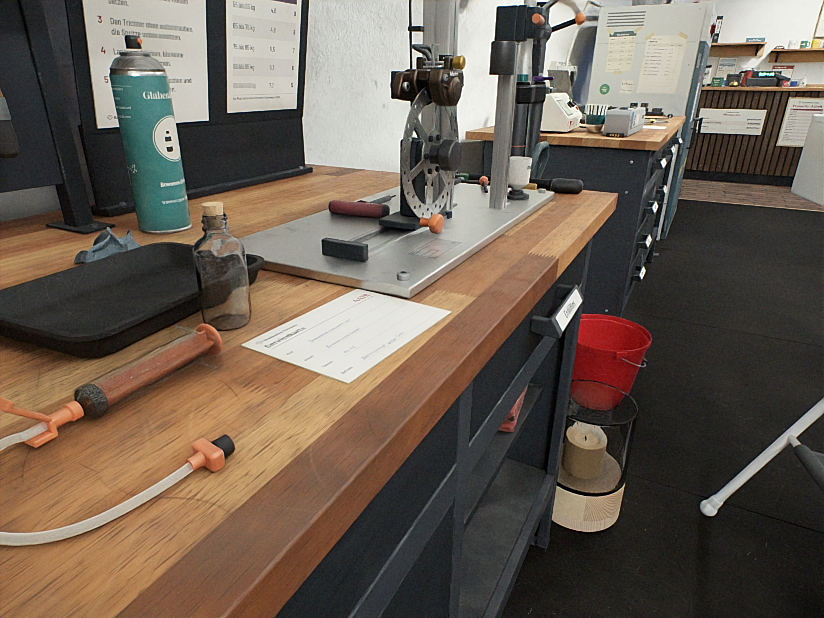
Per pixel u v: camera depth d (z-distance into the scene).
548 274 0.613
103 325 0.451
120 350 0.416
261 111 1.035
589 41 3.638
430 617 0.573
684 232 4.038
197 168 0.936
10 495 0.273
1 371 0.385
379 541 0.415
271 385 0.371
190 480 0.284
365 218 0.759
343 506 0.283
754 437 1.735
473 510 0.837
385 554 0.431
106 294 0.513
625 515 1.418
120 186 0.819
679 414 1.848
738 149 5.846
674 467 1.596
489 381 0.601
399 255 0.604
